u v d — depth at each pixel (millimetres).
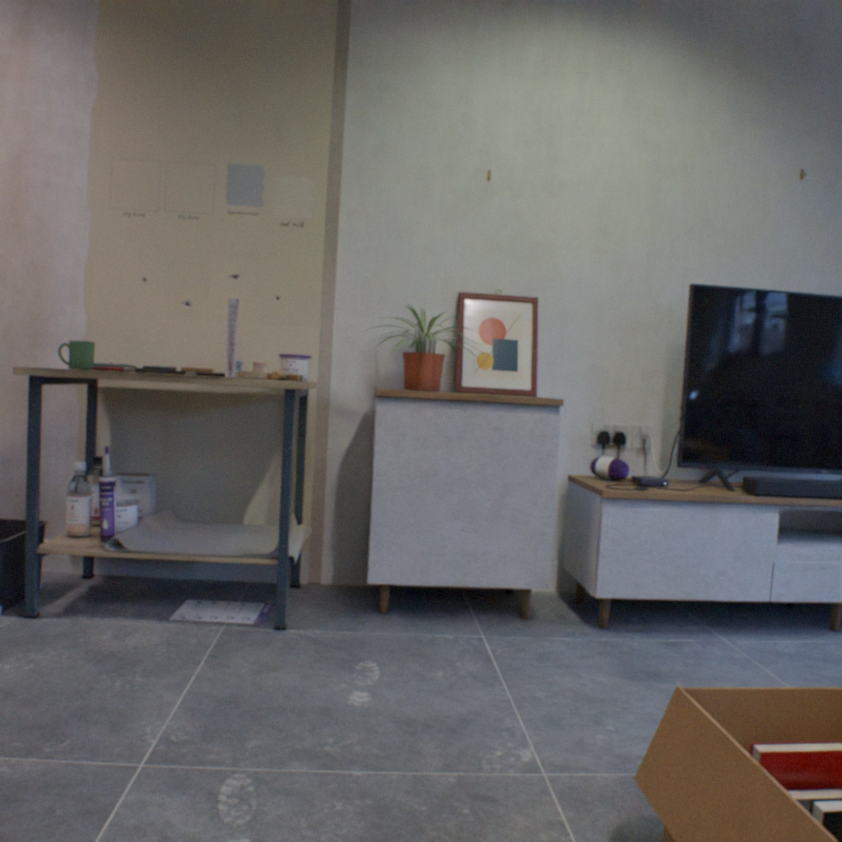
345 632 2187
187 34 2550
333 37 2587
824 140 2748
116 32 2531
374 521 2294
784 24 2709
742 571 2308
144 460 2630
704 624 2438
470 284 2684
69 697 1624
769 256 2759
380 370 2679
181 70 2556
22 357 2577
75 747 1407
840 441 2529
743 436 2502
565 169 2683
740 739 1162
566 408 2737
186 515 2653
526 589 2400
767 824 840
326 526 2700
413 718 1639
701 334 2469
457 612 2444
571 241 2701
